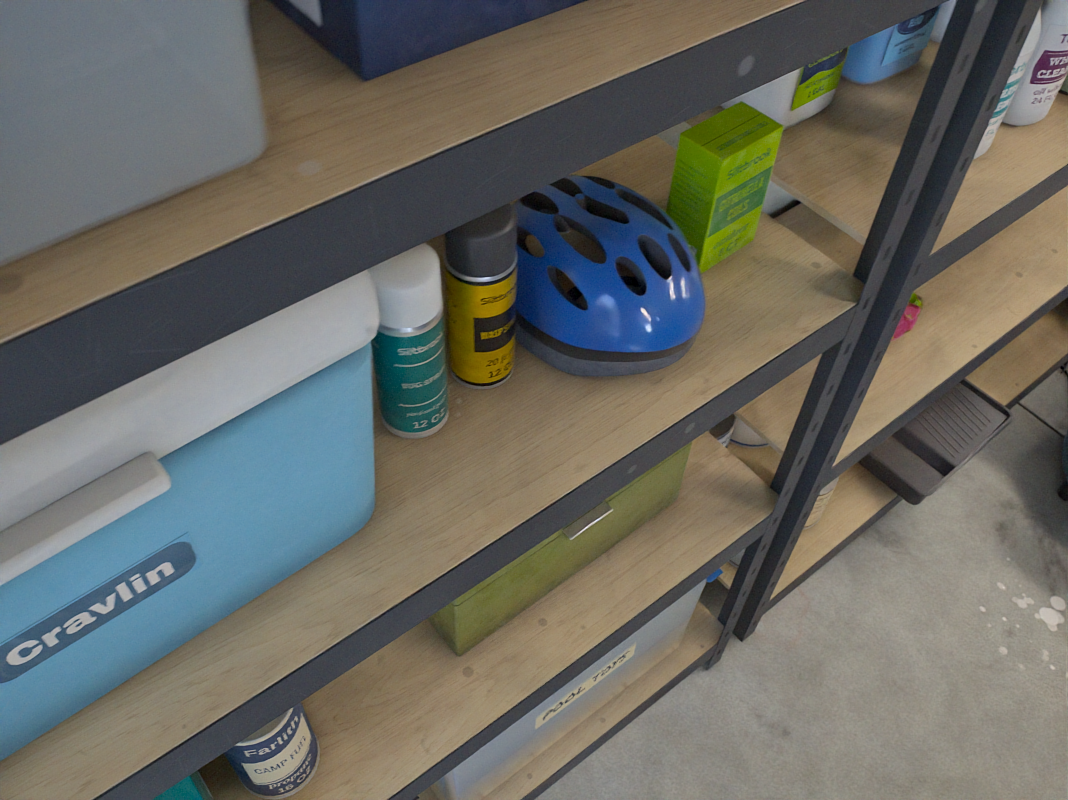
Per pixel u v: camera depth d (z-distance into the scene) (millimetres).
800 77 1195
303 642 776
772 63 646
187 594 721
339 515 798
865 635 1863
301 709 1036
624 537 1346
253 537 731
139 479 570
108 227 454
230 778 1115
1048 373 2209
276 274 480
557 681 1231
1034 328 2268
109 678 724
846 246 1777
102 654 697
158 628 725
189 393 582
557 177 576
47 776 697
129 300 432
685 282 914
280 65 550
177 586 705
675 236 930
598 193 971
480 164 525
